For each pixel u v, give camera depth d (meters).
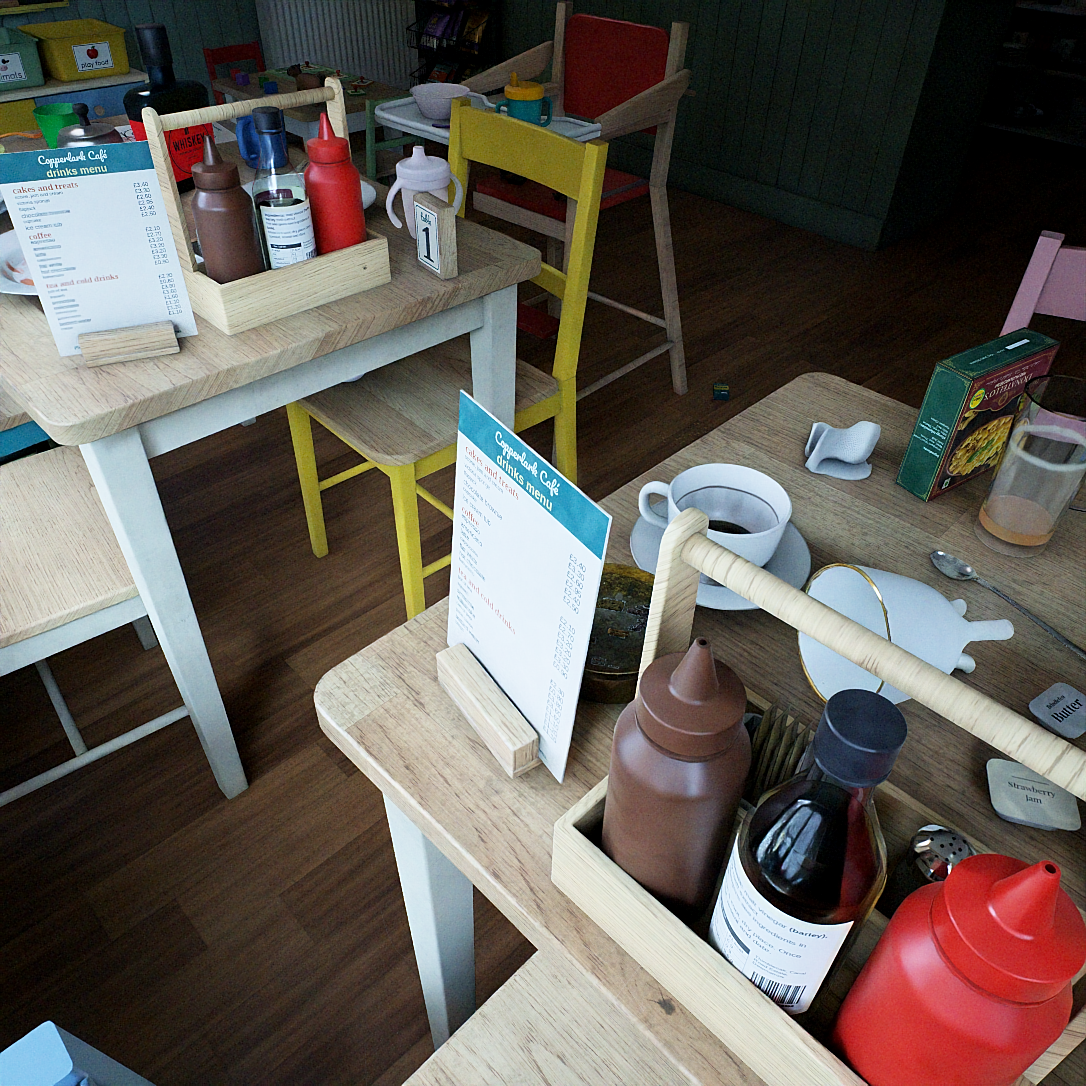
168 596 1.108
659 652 0.447
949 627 0.578
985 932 0.311
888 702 0.334
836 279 3.051
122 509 1.001
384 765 0.572
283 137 1.498
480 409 0.506
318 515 1.787
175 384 0.943
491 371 1.335
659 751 0.396
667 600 0.423
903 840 0.502
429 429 1.426
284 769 1.444
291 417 1.630
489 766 0.573
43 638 1.102
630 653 0.603
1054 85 4.468
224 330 1.034
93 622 1.135
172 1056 1.109
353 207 1.076
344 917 1.253
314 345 1.038
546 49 2.059
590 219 1.402
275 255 1.052
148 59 1.303
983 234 3.420
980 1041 0.319
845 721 0.327
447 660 0.601
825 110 3.158
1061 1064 0.442
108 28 3.232
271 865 1.312
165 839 1.342
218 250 0.992
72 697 1.551
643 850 0.432
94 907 1.256
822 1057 0.387
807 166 3.301
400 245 1.259
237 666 1.615
